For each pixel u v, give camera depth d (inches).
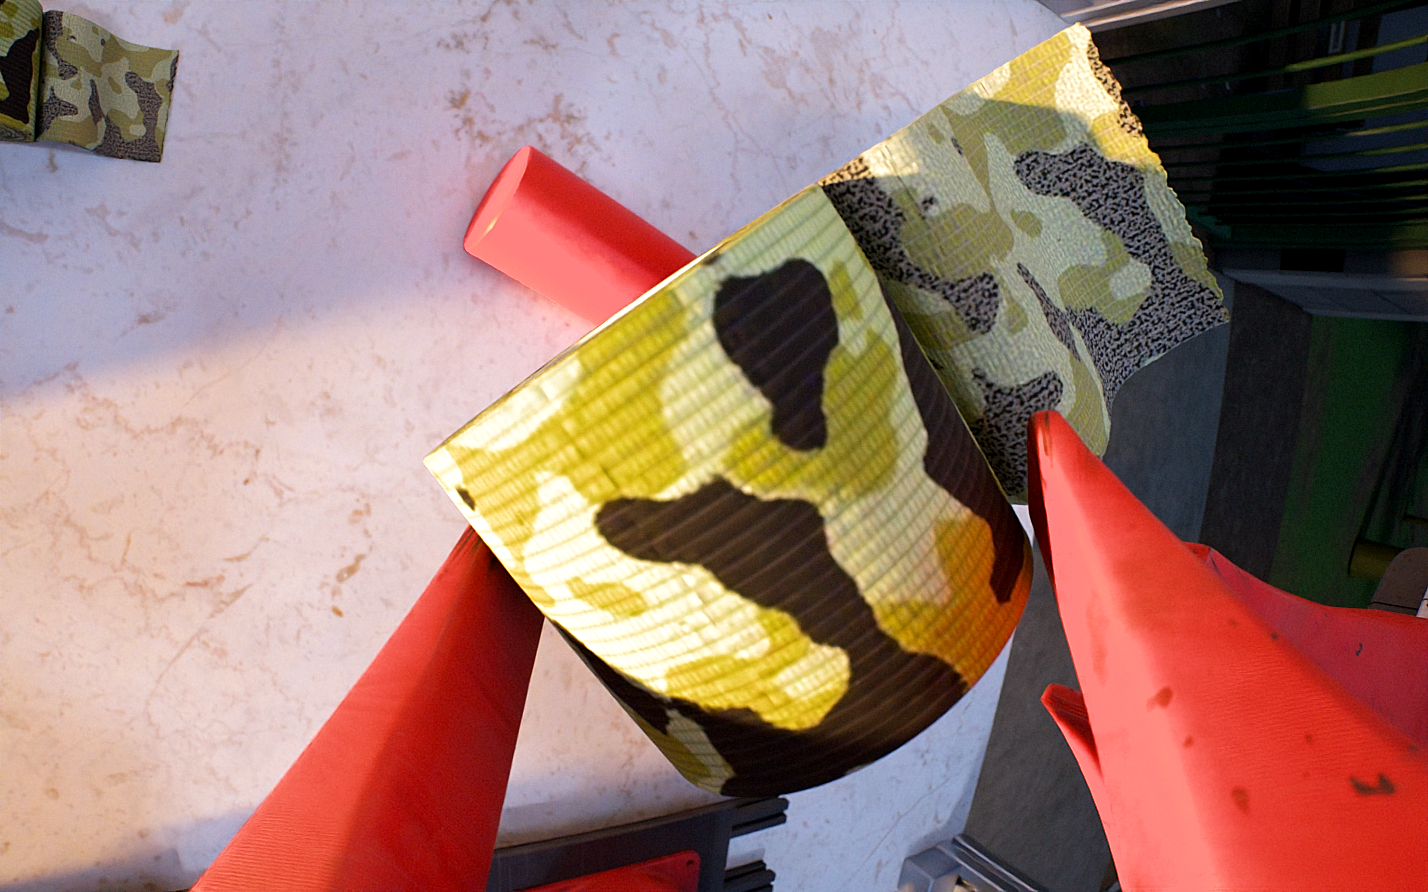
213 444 12.11
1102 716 2.47
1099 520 2.59
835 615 2.75
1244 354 95.84
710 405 2.55
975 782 25.73
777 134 16.69
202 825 12.88
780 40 16.26
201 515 12.19
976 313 3.46
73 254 10.30
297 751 13.74
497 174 13.82
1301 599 4.29
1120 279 4.07
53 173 9.90
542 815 16.88
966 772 25.26
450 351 14.05
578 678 16.71
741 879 19.78
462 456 2.80
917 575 2.82
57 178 9.95
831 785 21.67
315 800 2.57
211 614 12.52
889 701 2.85
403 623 3.28
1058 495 2.83
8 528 10.44
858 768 2.93
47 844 11.40
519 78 13.61
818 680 2.81
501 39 13.26
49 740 11.21
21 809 11.11
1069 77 3.70
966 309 3.46
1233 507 102.34
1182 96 77.33
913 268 3.45
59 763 11.34
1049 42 3.65
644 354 2.49
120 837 12.06
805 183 17.31
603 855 16.70
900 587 2.80
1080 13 20.34
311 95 11.79
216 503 12.30
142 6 10.03
